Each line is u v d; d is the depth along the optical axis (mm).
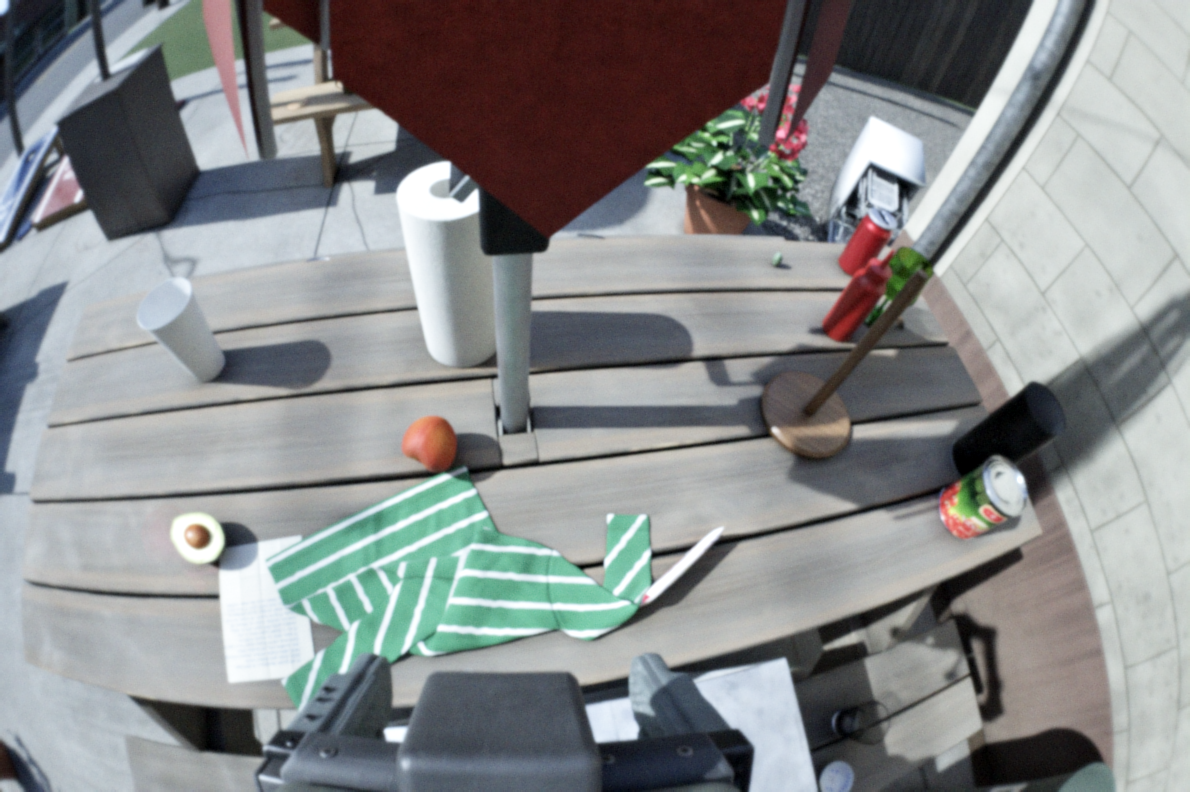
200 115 2357
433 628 553
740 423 769
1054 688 948
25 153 1791
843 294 832
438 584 580
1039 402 672
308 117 1670
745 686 593
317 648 520
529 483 674
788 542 678
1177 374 654
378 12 121
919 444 800
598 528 655
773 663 612
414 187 537
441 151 169
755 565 655
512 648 562
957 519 695
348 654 521
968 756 1144
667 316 861
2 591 840
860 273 789
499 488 664
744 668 670
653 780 88
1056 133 869
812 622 622
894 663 900
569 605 595
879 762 787
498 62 148
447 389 730
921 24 3446
